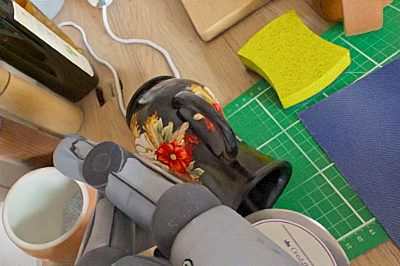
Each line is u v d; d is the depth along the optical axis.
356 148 0.254
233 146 0.205
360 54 0.286
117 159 0.101
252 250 0.068
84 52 0.540
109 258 0.081
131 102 0.297
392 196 0.229
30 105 0.395
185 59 0.405
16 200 0.322
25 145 0.354
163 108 0.255
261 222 0.182
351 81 0.280
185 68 0.398
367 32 0.292
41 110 0.407
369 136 0.252
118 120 0.423
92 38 0.545
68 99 0.505
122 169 0.099
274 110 0.307
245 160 0.224
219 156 0.235
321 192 0.255
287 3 0.357
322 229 0.165
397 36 0.276
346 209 0.241
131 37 0.488
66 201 0.384
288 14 0.313
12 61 0.423
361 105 0.265
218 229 0.073
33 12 0.449
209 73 0.374
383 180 0.235
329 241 0.161
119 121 0.421
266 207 0.262
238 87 0.343
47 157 0.377
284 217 0.176
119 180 0.096
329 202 0.249
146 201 0.088
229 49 0.373
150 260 0.077
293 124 0.291
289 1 0.357
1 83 0.364
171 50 0.427
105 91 0.465
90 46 0.538
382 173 0.237
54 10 0.670
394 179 0.232
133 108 0.292
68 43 0.505
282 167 0.238
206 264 0.067
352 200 0.242
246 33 0.370
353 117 0.264
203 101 0.208
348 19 0.260
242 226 0.075
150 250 0.316
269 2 0.372
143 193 0.091
